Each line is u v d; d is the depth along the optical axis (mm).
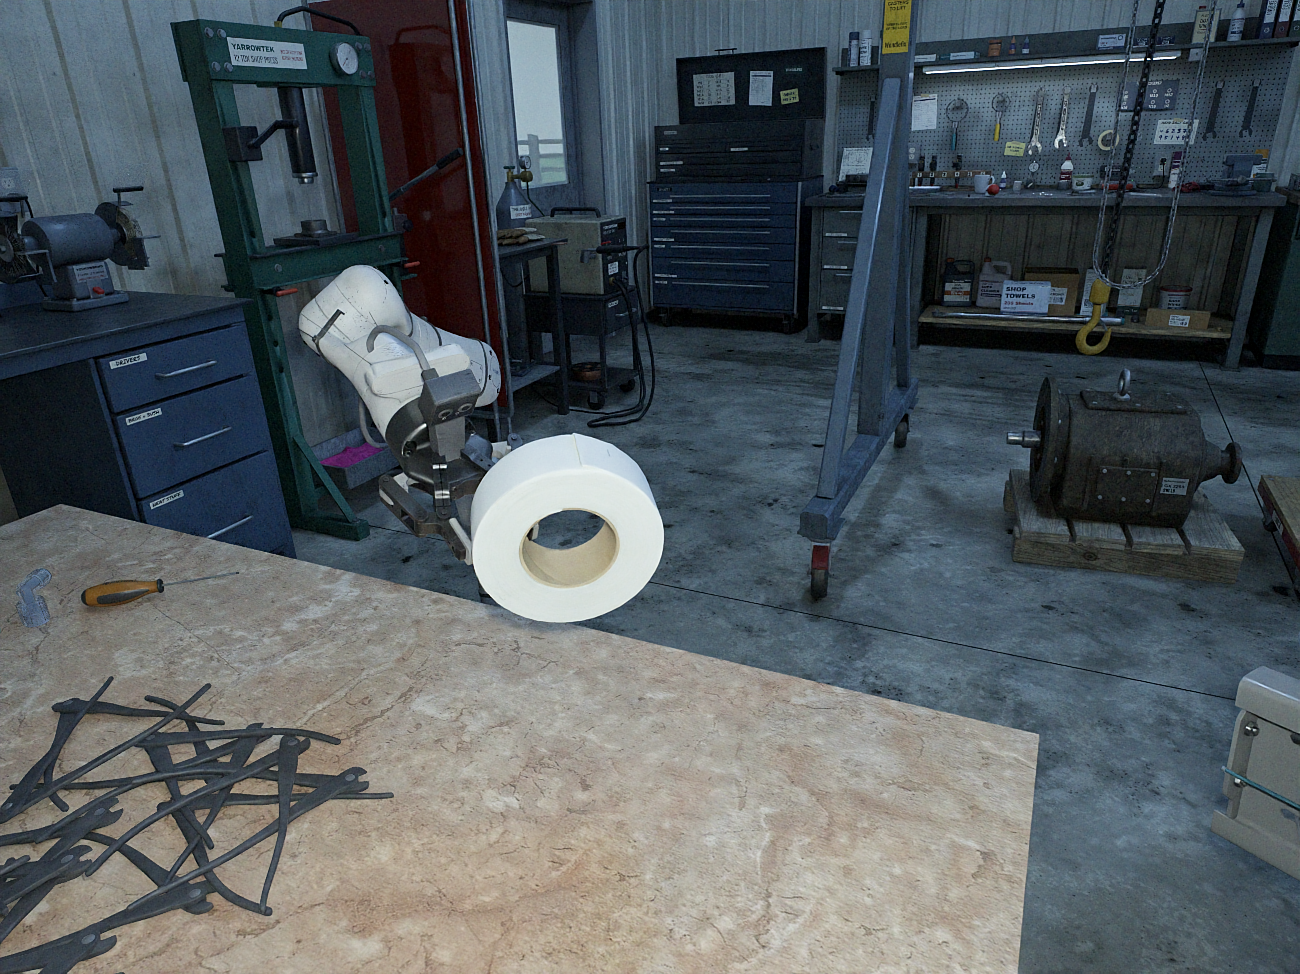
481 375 1124
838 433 2511
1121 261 5295
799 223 5451
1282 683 864
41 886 673
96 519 1402
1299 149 4734
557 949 631
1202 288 5154
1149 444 2553
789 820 740
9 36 2451
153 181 2889
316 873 705
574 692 920
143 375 2243
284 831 719
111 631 1072
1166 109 4880
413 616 1080
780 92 5743
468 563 711
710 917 651
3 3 2427
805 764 804
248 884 697
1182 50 4717
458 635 1035
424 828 746
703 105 6000
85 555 1278
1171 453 2530
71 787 806
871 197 2545
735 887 676
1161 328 4764
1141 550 2570
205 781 807
